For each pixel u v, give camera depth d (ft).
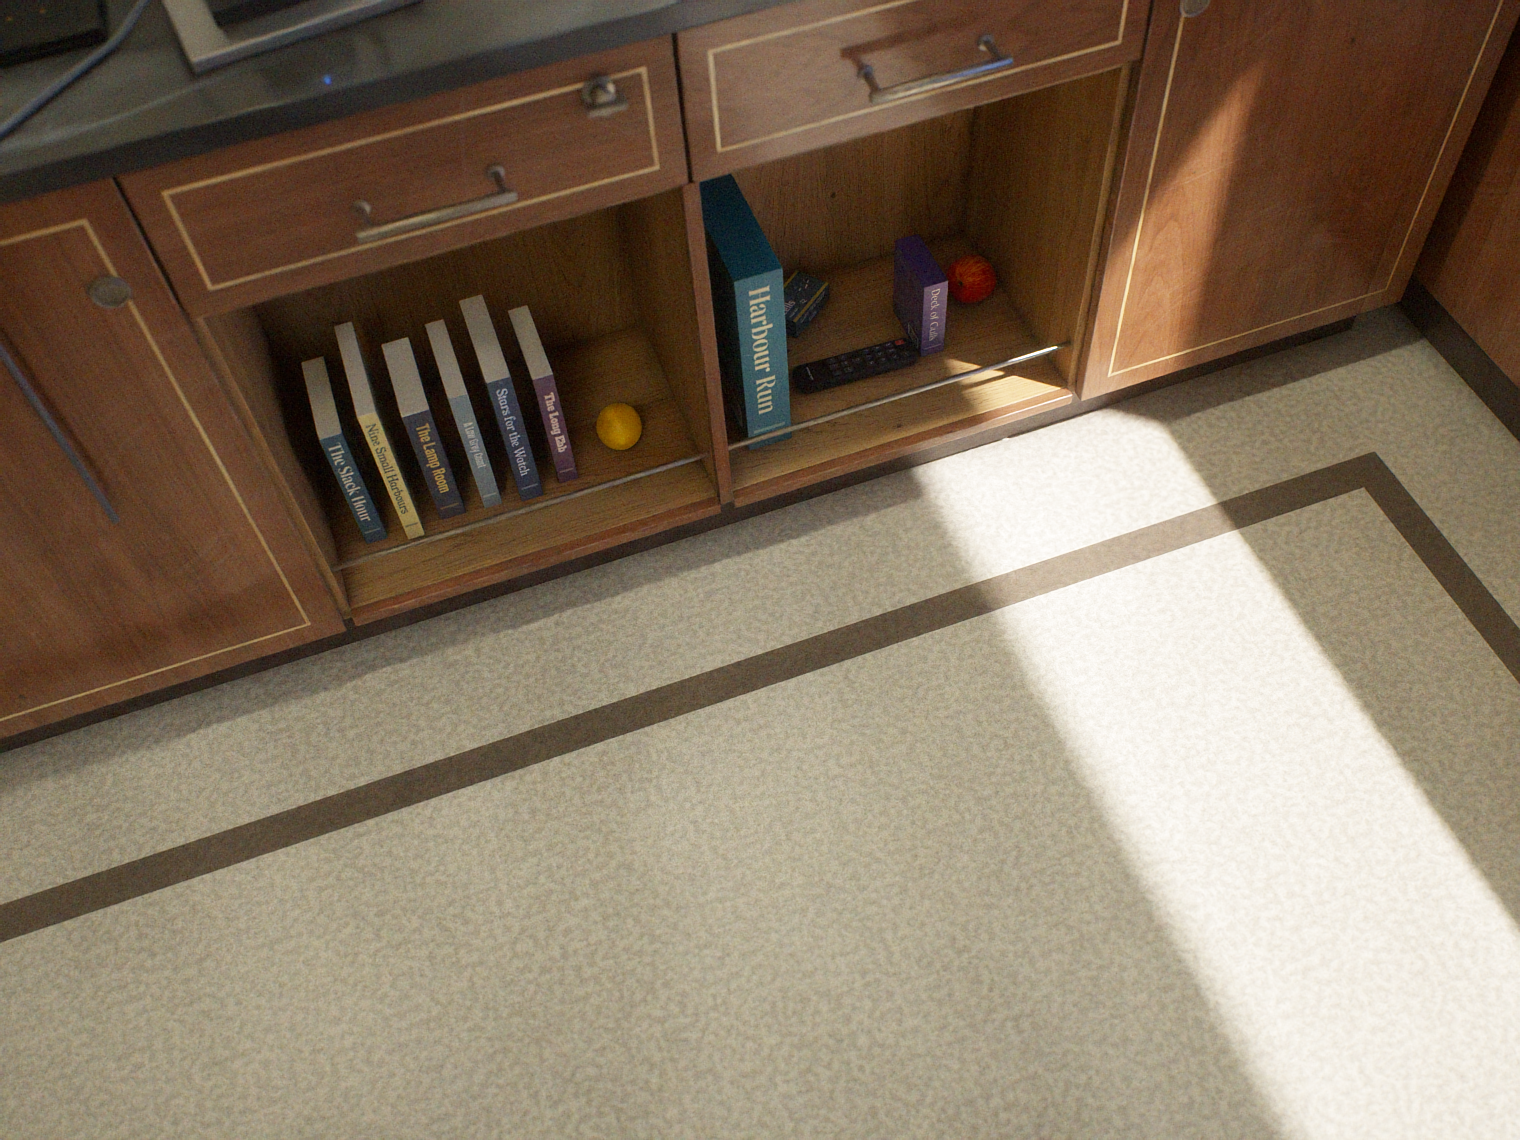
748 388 5.936
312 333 6.132
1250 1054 5.052
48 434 4.603
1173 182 5.491
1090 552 6.350
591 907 5.503
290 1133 5.070
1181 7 4.832
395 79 4.026
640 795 5.771
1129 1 4.749
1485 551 6.241
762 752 5.855
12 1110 5.169
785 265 6.766
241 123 3.970
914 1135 4.953
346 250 4.452
